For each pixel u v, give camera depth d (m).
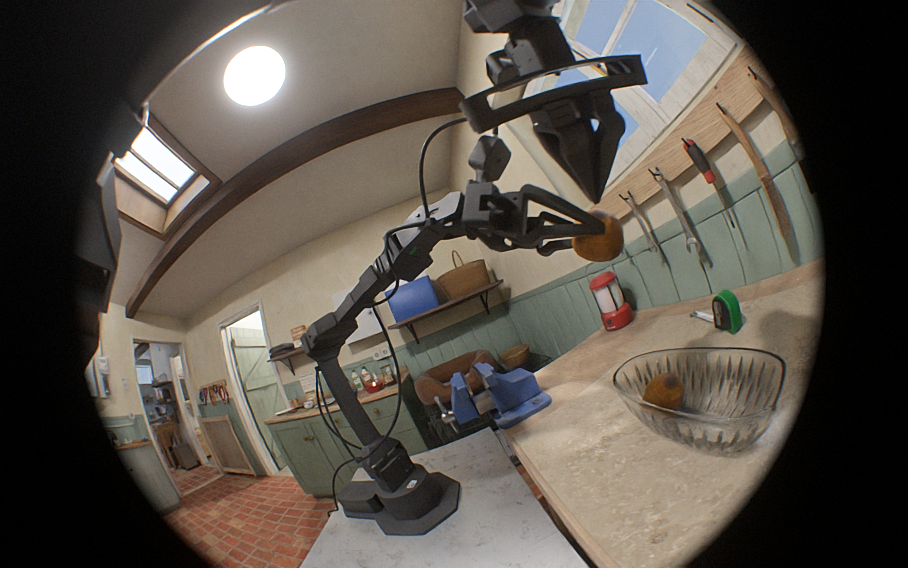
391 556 0.131
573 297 0.905
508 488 0.264
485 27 0.073
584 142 0.102
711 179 0.172
